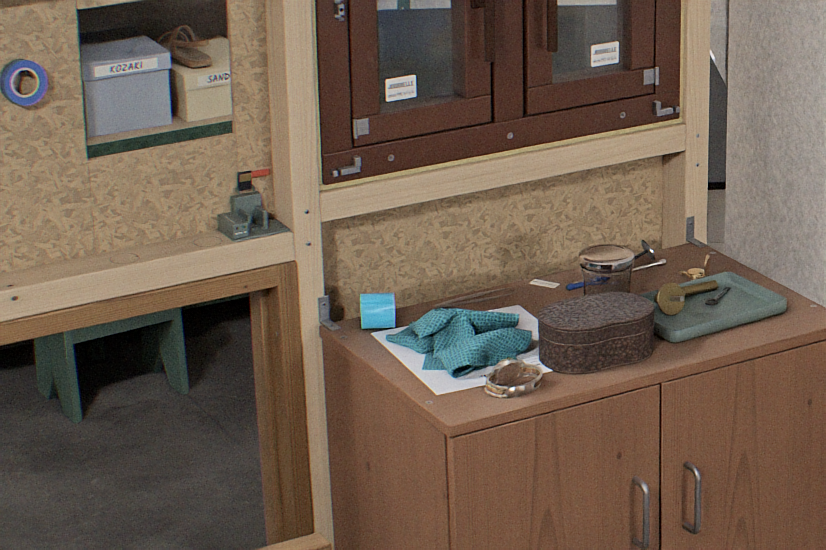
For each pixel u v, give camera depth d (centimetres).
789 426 329.8
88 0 295.0
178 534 438.3
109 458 469.6
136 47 514.4
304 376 325.7
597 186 356.7
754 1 345.2
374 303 320.2
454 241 343.2
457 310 319.7
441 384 304.6
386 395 308.3
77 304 299.8
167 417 490.6
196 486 458.9
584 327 307.2
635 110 348.6
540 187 350.0
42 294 296.1
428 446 299.8
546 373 309.5
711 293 339.2
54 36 293.5
